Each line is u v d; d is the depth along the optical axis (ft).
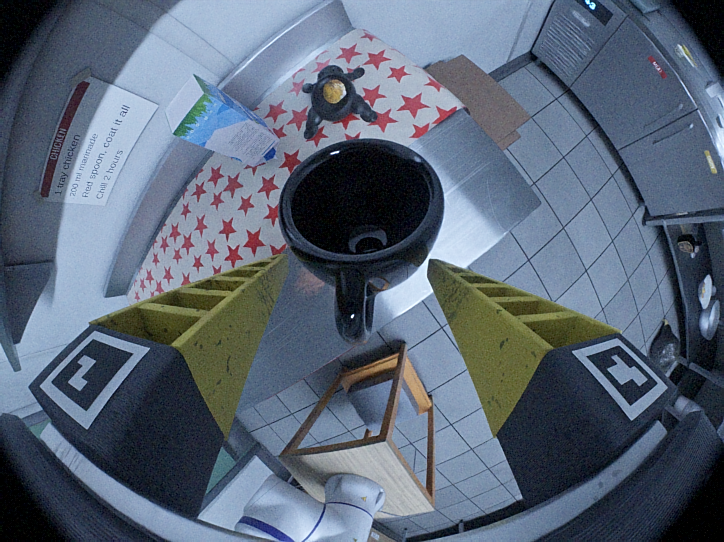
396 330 4.403
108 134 0.832
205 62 0.990
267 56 1.205
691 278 1.981
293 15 1.041
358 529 1.332
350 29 1.310
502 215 1.226
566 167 3.445
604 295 3.401
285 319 1.557
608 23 0.948
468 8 1.546
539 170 3.599
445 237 1.308
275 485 1.480
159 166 1.375
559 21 1.730
